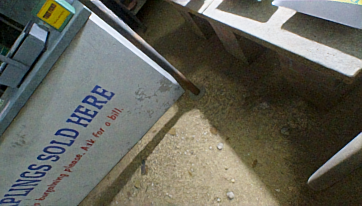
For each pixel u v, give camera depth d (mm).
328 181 382
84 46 827
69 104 968
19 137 946
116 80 1016
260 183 828
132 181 1326
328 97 660
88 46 835
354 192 641
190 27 1528
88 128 1131
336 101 725
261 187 819
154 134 1381
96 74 937
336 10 418
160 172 1205
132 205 1237
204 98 1226
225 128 1044
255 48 1032
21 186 1158
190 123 1214
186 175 1078
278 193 772
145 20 2350
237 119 1021
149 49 864
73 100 965
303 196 719
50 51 756
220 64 1263
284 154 817
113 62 942
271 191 790
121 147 1403
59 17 751
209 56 1360
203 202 952
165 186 1137
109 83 1007
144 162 1320
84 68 888
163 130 1341
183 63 1517
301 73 671
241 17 675
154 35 2033
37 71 772
